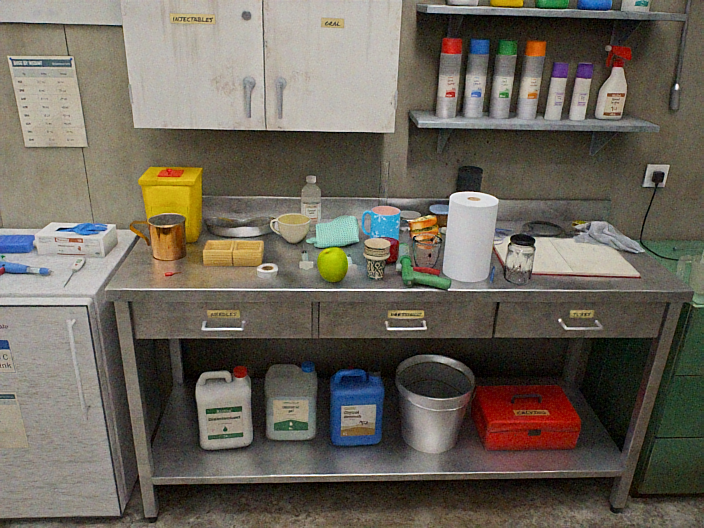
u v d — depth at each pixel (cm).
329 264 172.0
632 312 183.3
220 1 172.5
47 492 198.4
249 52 178.5
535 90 199.4
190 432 220.4
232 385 205.6
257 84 182.3
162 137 212.0
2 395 182.2
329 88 184.0
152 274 178.1
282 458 209.6
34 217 221.3
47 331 174.3
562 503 221.3
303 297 173.1
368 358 254.0
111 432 192.5
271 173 219.4
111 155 213.6
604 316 183.3
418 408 205.7
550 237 215.4
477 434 224.1
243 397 204.4
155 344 245.7
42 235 197.6
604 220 232.3
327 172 220.4
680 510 219.9
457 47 191.8
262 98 184.0
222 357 249.9
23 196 217.9
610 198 230.5
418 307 178.5
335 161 218.8
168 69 179.2
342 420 209.9
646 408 198.3
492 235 177.1
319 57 180.2
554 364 260.4
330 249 175.9
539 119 203.8
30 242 202.0
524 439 214.4
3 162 212.5
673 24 205.8
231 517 210.8
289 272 182.2
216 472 202.6
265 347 249.1
